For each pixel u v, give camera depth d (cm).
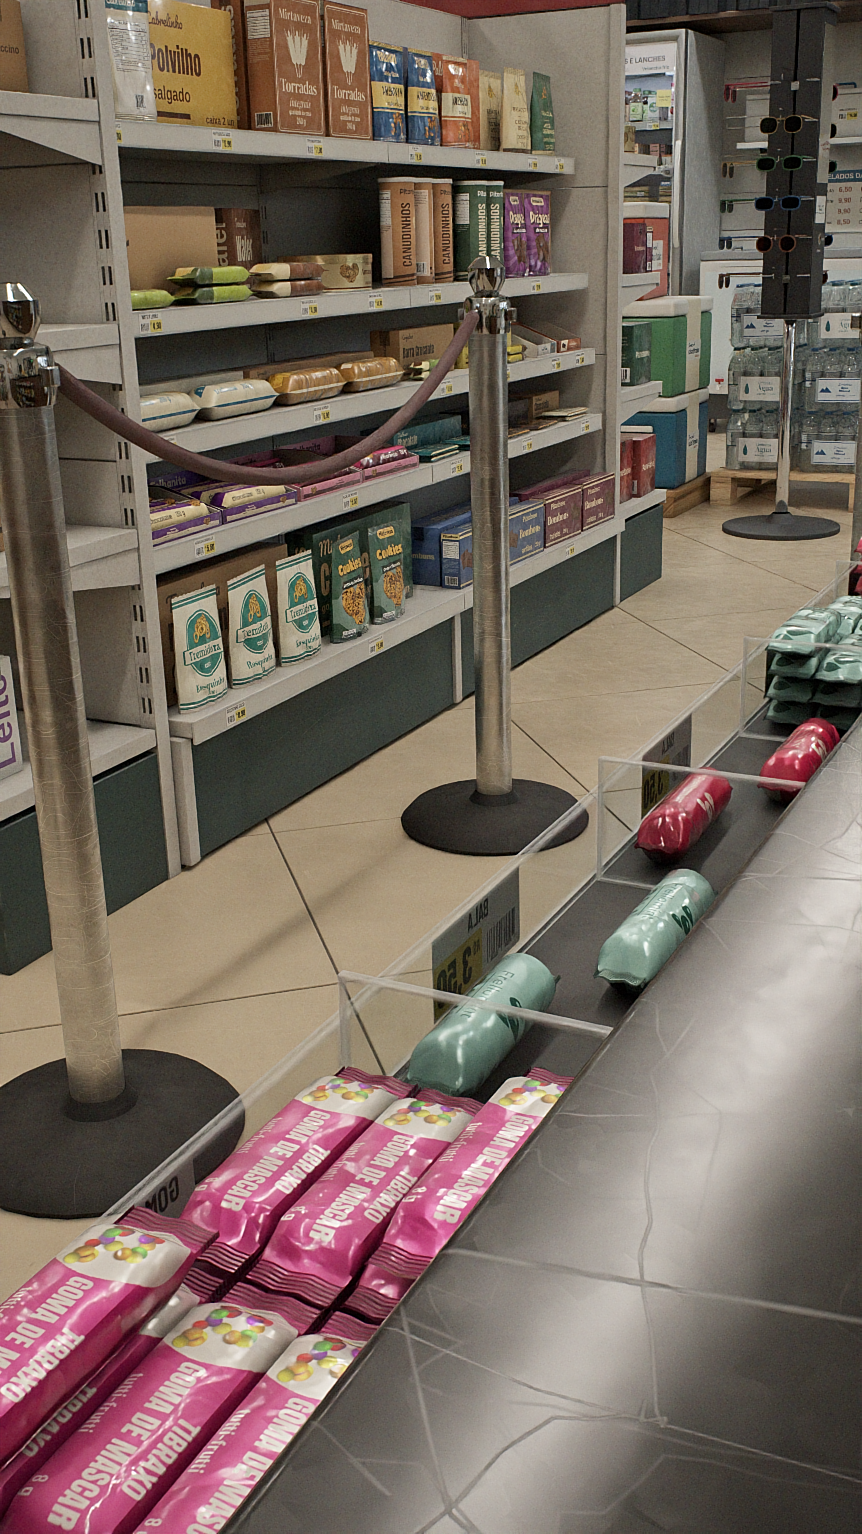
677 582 451.0
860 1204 10.9
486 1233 10.7
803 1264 10.2
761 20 735.6
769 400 560.0
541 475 423.4
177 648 244.5
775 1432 8.8
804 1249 10.4
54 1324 25.0
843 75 763.7
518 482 427.2
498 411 244.9
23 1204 163.7
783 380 507.5
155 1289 26.5
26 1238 160.2
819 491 599.7
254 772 266.7
